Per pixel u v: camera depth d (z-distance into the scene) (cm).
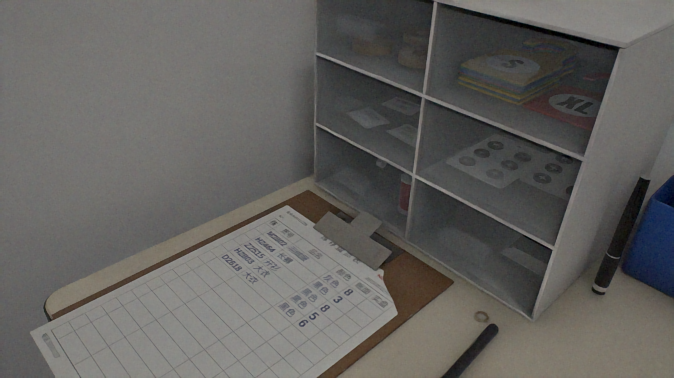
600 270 50.9
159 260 55.0
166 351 44.7
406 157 56.2
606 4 42.9
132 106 55.3
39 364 60.9
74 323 47.0
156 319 47.7
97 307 48.7
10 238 52.3
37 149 50.4
